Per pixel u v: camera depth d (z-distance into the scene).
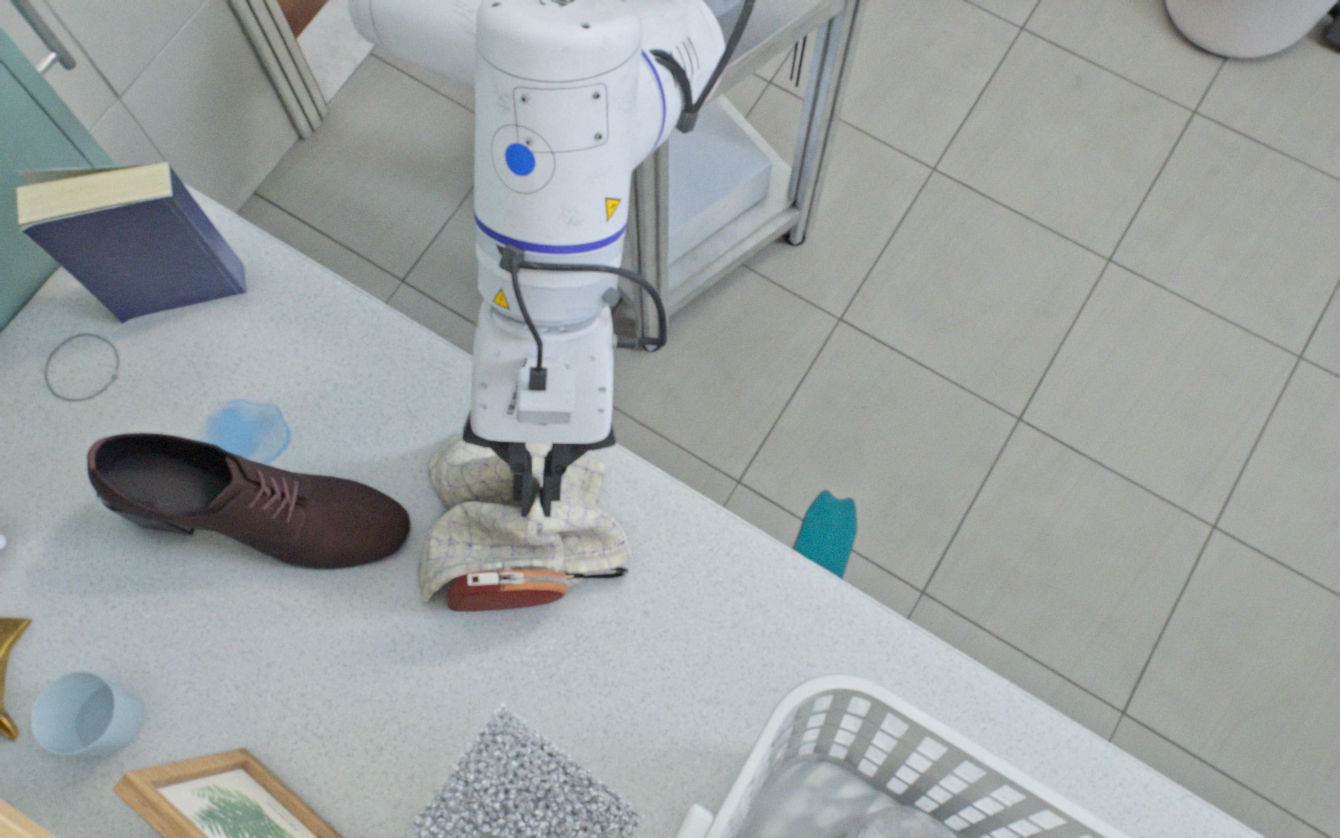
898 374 2.068
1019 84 2.249
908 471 2.013
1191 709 1.891
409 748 1.002
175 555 1.054
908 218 2.162
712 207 1.896
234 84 1.979
